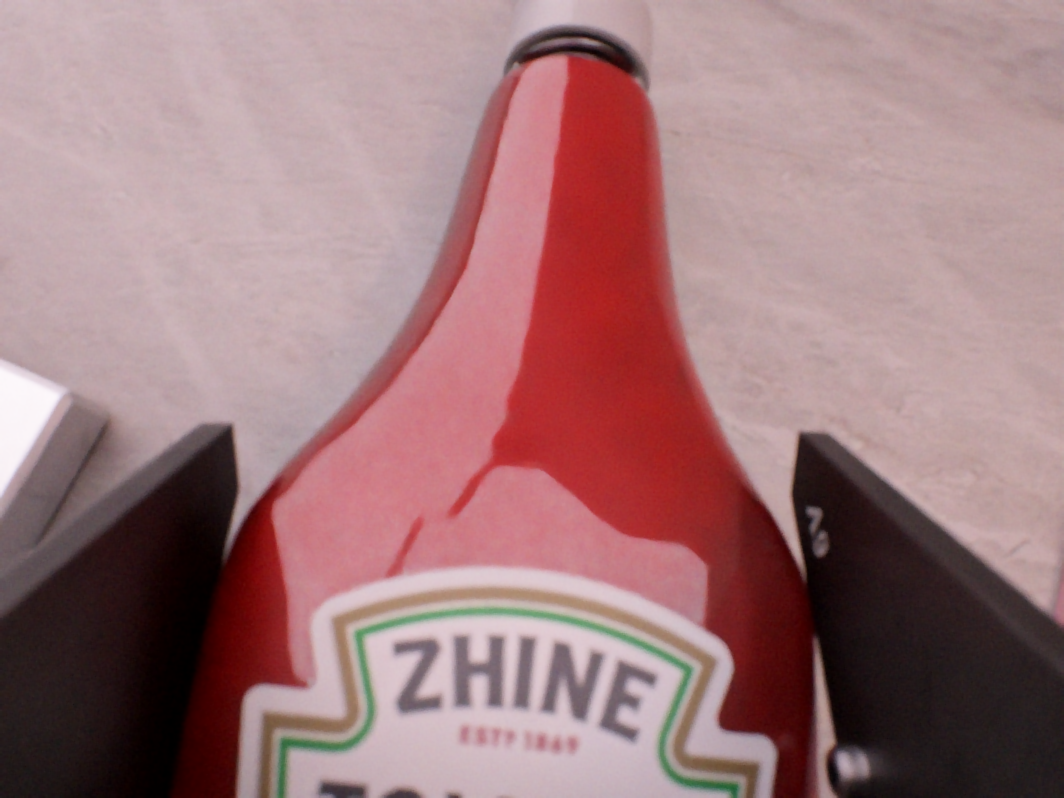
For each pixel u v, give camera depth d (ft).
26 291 0.467
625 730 0.283
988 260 0.524
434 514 0.305
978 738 0.207
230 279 0.479
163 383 0.457
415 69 0.532
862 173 0.536
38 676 0.201
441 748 0.274
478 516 0.307
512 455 0.319
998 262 0.524
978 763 0.207
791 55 0.560
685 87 0.545
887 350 0.499
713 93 0.545
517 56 0.460
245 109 0.514
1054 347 0.509
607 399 0.337
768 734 0.292
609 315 0.359
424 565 0.297
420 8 0.547
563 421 0.329
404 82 0.529
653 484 0.322
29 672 0.197
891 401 0.489
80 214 0.484
